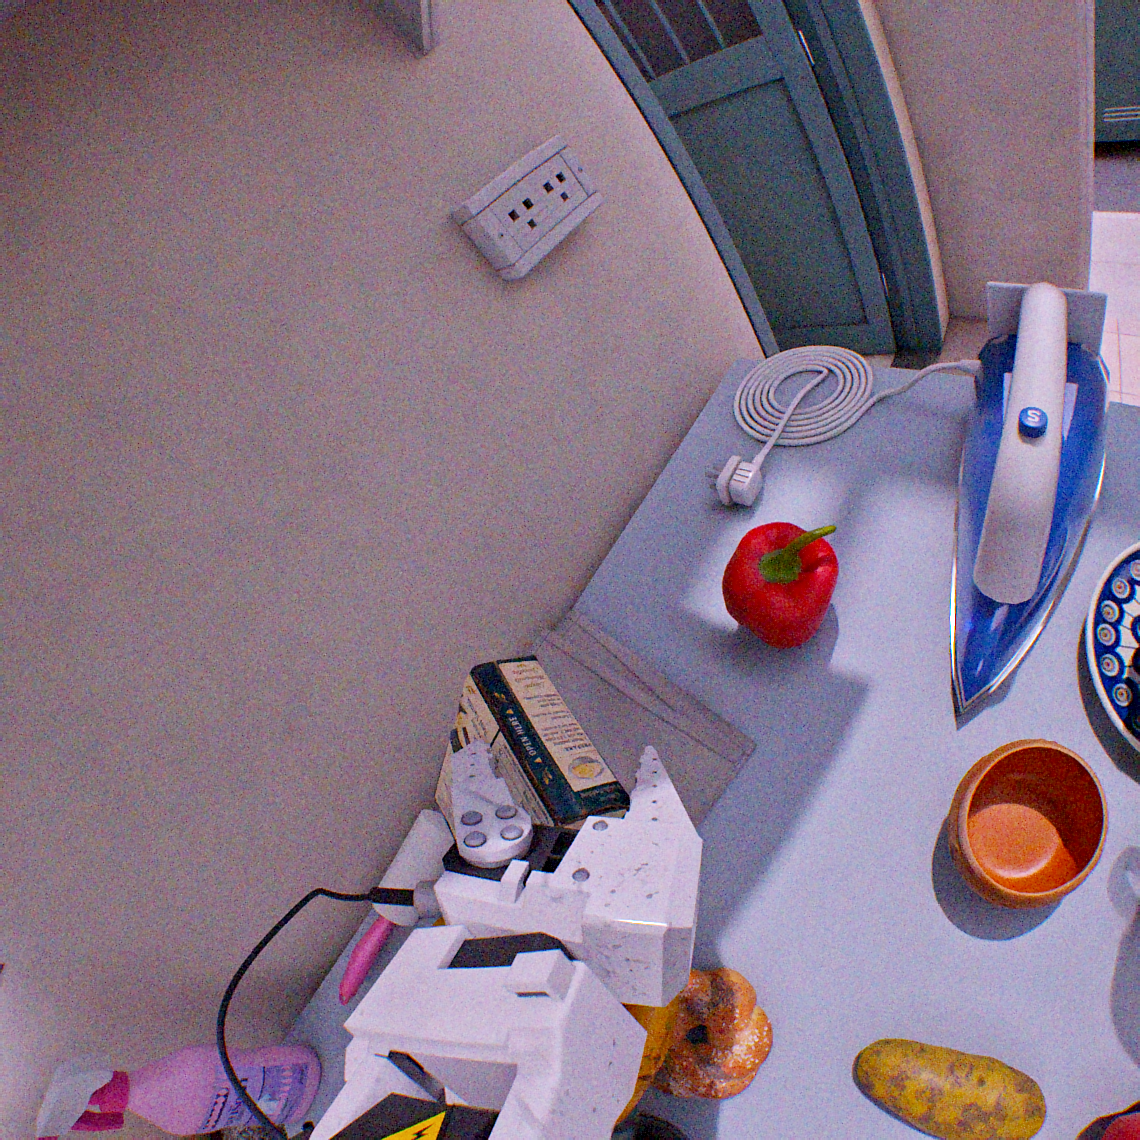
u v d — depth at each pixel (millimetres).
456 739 232
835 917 236
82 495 219
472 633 452
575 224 367
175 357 238
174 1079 225
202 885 320
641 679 394
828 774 287
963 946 186
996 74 629
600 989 79
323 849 398
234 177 219
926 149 920
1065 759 181
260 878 358
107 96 145
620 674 408
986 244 1041
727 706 352
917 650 293
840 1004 204
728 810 311
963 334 1293
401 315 330
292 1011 404
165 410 244
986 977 169
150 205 192
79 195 161
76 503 218
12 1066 188
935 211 1069
